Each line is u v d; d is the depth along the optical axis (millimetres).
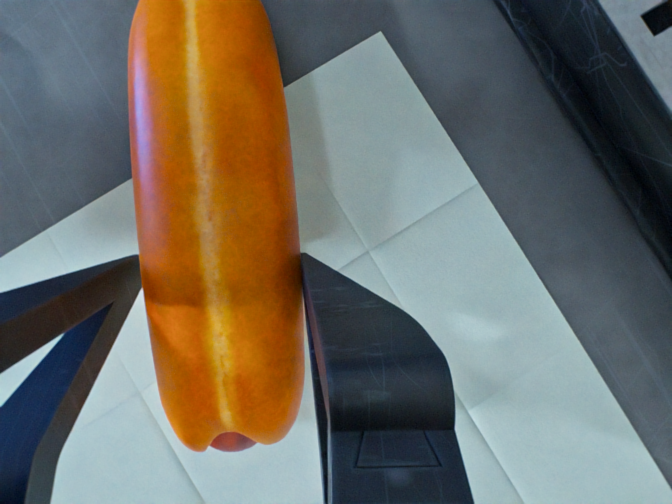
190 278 126
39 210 159
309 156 161
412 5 166
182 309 125
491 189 162
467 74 165
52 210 159
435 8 167
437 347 77
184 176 128
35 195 160
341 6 166
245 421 127
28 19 164
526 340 158
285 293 132
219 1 135
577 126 155
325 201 160
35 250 158
